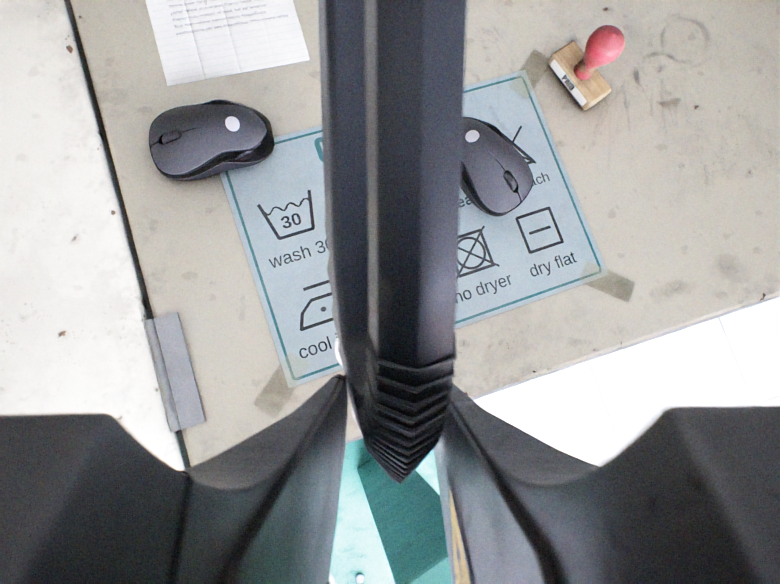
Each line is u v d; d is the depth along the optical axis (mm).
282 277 451
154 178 453
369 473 1149
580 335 477
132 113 461
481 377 459
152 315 451
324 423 101
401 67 70
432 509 720
